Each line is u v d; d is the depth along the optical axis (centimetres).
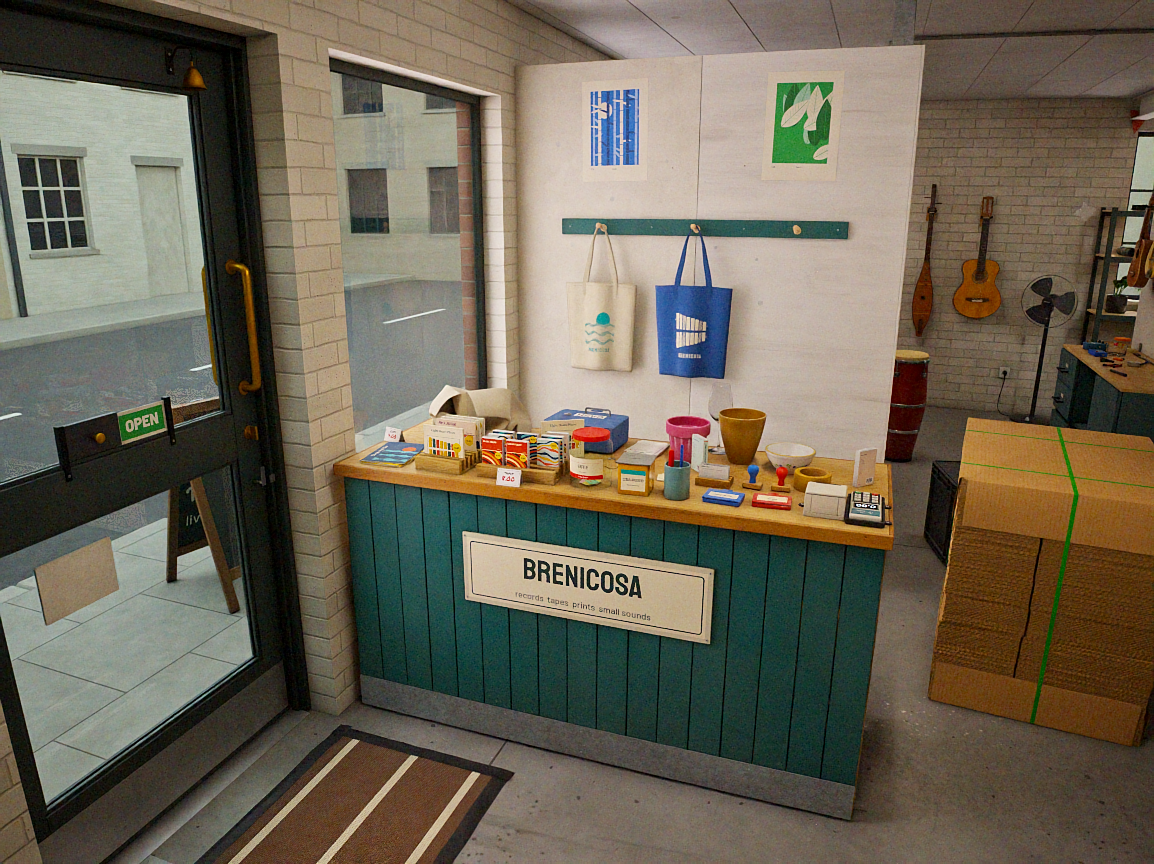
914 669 299.9
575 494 226.1
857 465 230.0
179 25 197.0
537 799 234.4
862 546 200.1
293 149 225.8
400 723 269.2
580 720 247.4
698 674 228.8
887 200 314.4
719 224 337.9
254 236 231.5
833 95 311.4
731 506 217.0
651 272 355.3
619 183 350.1
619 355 364.2
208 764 239.5
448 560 249.4
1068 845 213.7
